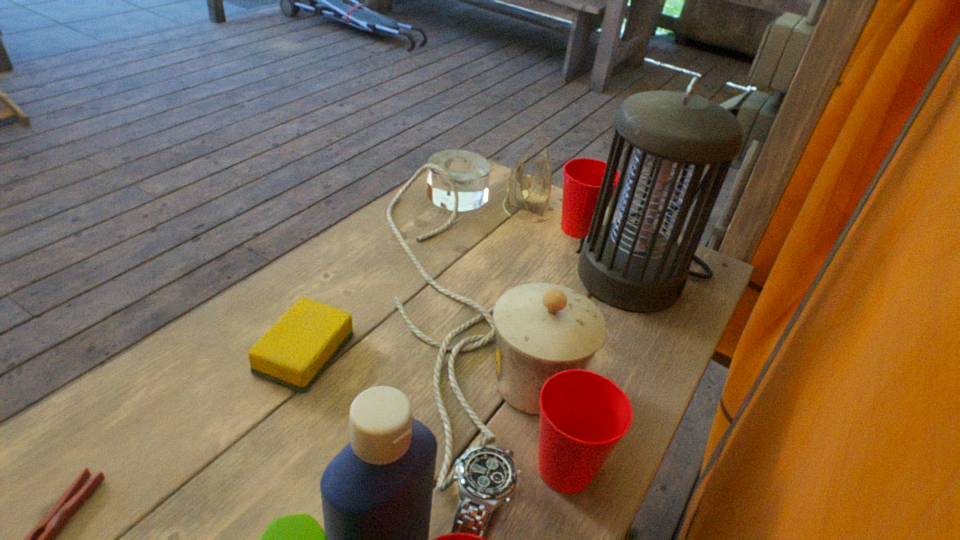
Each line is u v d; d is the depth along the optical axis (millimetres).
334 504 339
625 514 523
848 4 648
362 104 3154
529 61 3914
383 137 2897
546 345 534
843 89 1116
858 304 626
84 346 1730
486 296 723
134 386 572
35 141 2536
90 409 548
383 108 3145
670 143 597
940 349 336
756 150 782
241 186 2451
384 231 804
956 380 295
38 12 3636
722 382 1883
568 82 3709
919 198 581
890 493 308
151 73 3164
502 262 778
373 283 721
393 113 3112
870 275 633
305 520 249
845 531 346
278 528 245
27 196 2241
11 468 498
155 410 554
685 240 673
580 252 787
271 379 587
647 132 606
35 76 2991
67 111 2760
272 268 723
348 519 341
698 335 710
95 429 533
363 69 3516
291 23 3983
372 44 3848
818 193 1136
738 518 724
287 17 4063
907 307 442
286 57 3531
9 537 457
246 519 484
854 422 435
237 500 495
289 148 2721
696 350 690
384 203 856
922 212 544
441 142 2922
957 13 967
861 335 546
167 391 571
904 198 651
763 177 780
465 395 603
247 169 2547
